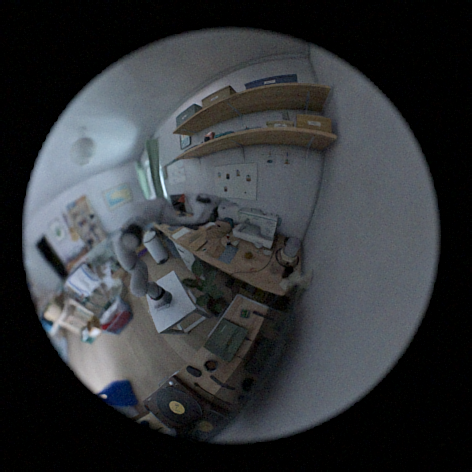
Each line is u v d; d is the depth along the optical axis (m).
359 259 0.112
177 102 0.380
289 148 0.465
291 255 0.615
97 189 0.897
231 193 0.971
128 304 0.759
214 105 0.288
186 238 0.933
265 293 1.089
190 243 0.863
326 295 0.207
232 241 0.889
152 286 0.437
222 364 0.258
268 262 0.662
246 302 0.647
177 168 1.161
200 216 0.496
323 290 0.239
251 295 0.985
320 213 0.477
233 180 0.873
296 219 0.756
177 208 1.457
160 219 0.348
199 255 0.758
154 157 1.082
